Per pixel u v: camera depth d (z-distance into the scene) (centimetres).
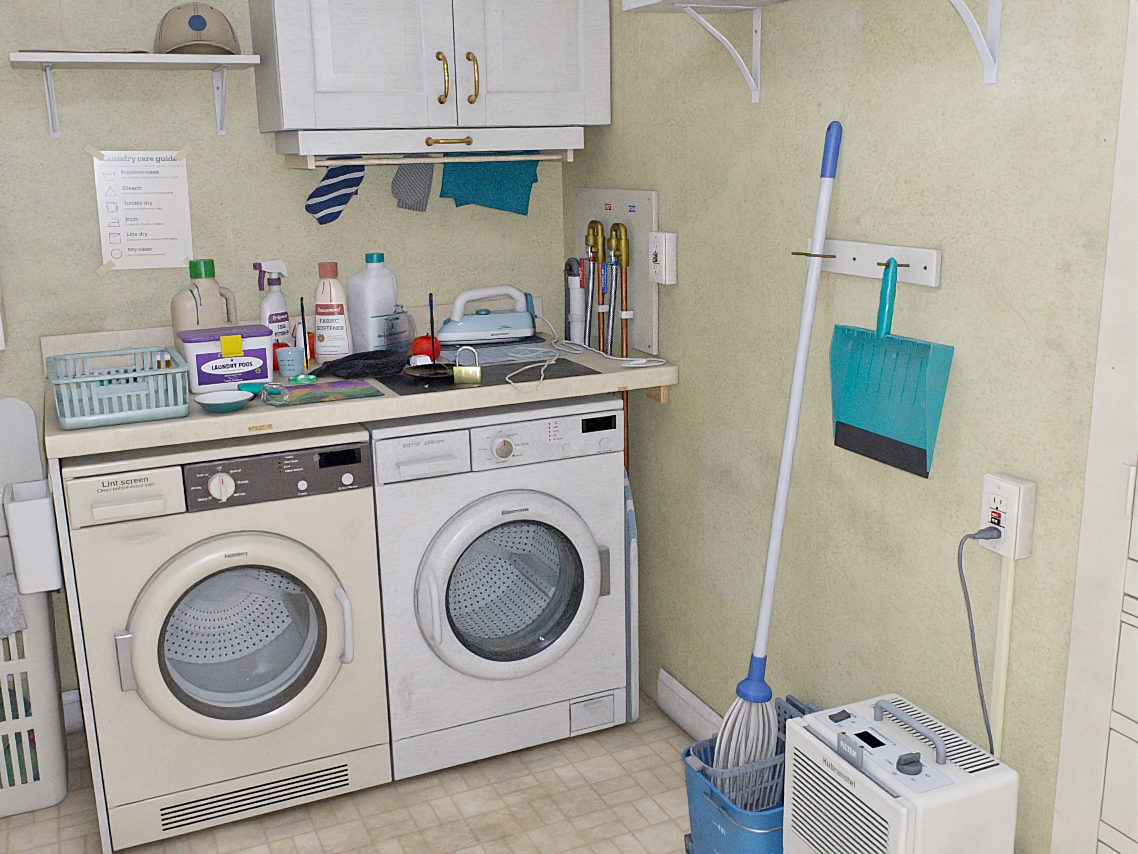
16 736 250.7
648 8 214.6
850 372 198.4
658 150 259.0
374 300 276.4
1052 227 159.3
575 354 279.7
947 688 190.9
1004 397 171.3
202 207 272.6
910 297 187.7
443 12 254.8
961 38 170.6
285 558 230.5
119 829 233.2
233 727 233.7
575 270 297.0
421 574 247.6
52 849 237.6
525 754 270.6
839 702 219.9
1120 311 148.3
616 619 273.0
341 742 249.7
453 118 261.0
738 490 244.8
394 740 255.5
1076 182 154.6
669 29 248.2
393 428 239.1
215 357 242.0
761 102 219.8
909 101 182.4
